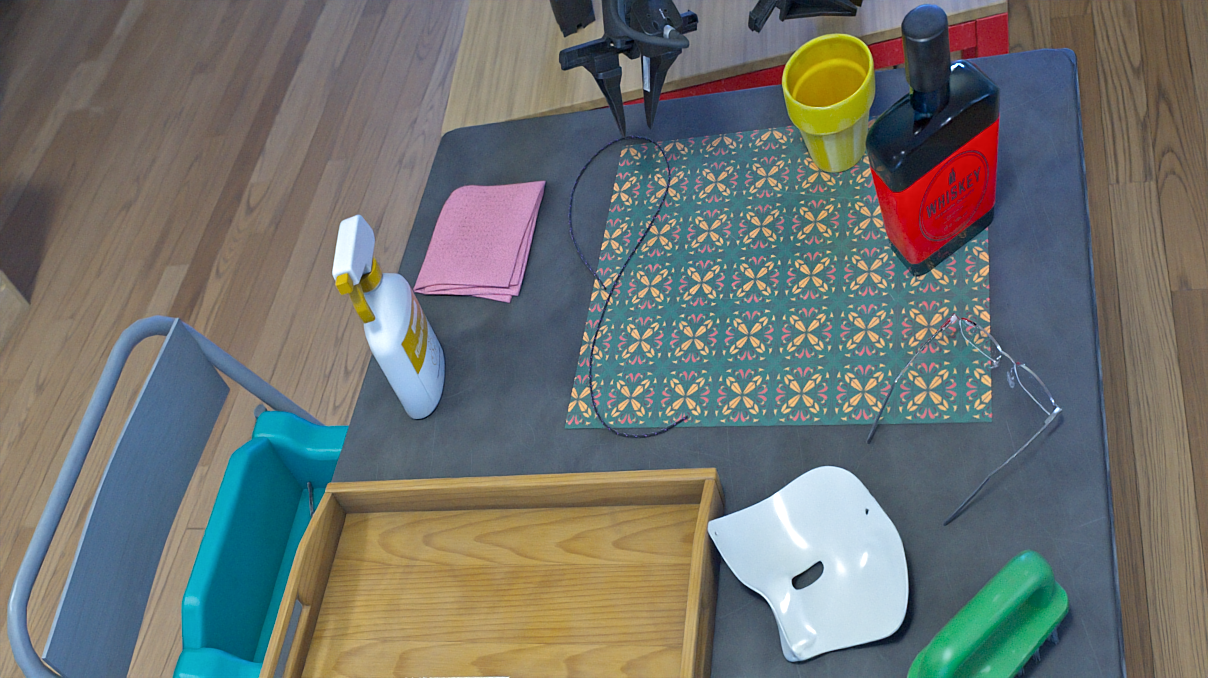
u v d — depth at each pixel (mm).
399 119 2889
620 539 1098
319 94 3079
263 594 1459
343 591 1179
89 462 2583
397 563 1175
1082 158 1177
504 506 1162
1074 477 985
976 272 1134
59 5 3949
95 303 2911
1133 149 2060
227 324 2681
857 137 1235
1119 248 1958
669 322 1236
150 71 3472
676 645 1018
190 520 2372
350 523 1226
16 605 1254
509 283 1340
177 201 3035
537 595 1096
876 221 1213
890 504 1031
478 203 1435
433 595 1138
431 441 1262
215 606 1367
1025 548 966
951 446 1041
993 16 1397
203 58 3403
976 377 1070
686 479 1066
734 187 1313
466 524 1172
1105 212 2007
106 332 2828
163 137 3237
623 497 1107
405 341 1219
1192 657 1566
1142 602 1628
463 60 1704
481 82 1658
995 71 1272
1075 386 1031
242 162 3029
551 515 1141
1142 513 1697
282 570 1493
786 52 1466
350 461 1288
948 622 871
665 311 1247
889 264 1177
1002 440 1027
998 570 963
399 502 1198
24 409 2773
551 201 1409
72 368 2796
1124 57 2183
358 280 1148
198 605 1345
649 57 1138
